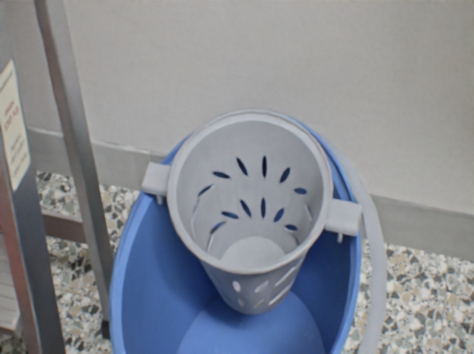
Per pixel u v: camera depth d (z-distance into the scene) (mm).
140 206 921
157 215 951
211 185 1012
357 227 864
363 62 968
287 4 939
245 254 1011
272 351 1095
